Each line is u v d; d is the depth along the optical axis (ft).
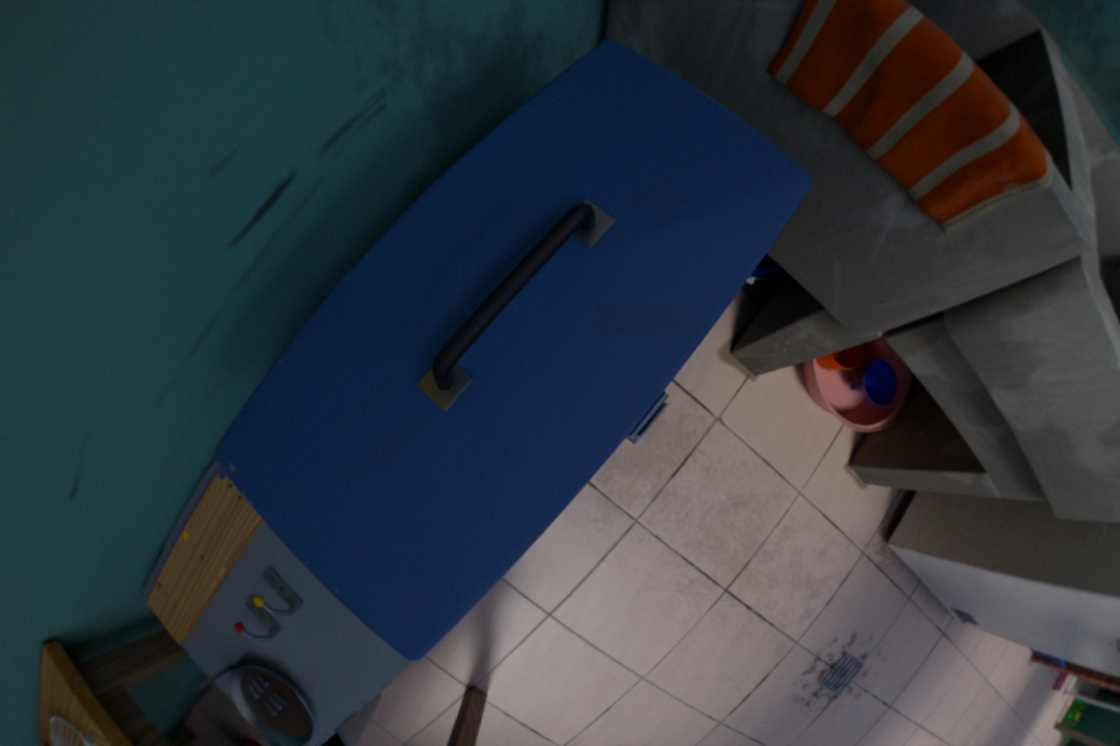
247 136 0.698
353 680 1.187
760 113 1.247
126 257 0.602
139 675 1.012
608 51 0.940
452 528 0.780
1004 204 0.731
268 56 0.597
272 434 0.804
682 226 0.865
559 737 2.926
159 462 1.030
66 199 0.402
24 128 0.248
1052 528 1.395
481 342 0.830
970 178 0.769
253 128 0.697
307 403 0.814
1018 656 2.749
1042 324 0.824
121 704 0.803
